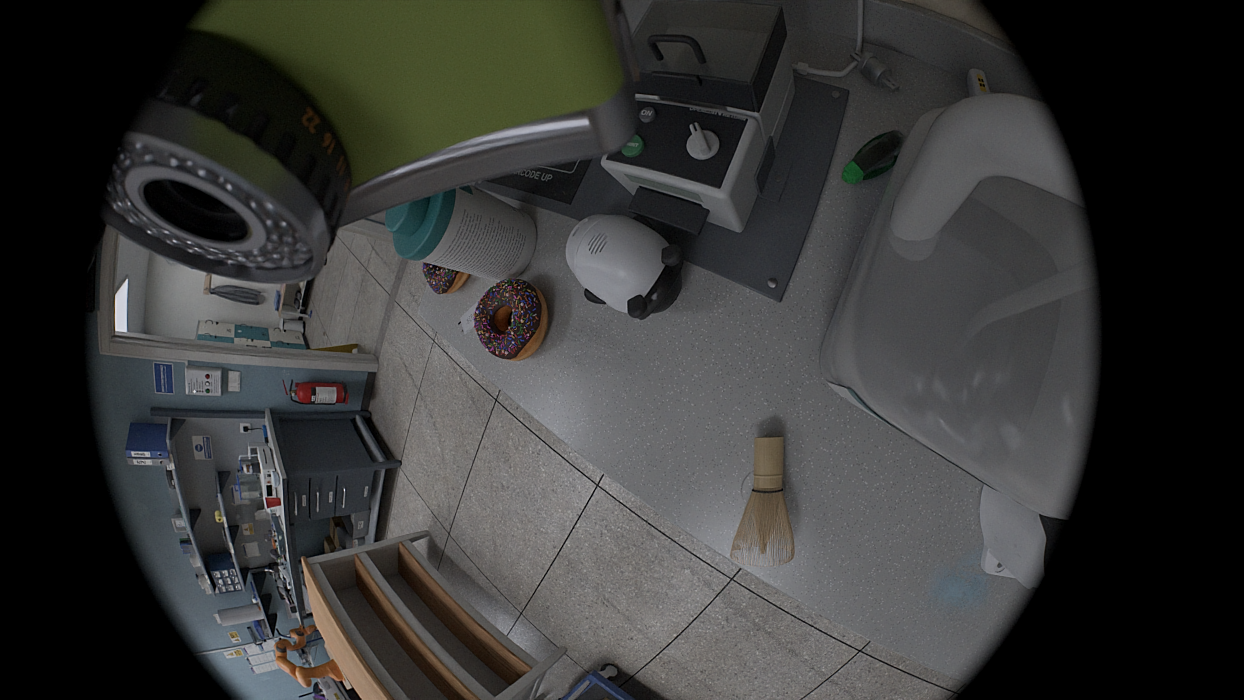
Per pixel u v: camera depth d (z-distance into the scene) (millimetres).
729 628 1022
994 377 65
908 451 225
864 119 257
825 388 276
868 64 230
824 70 272
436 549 1950
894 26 195
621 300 313
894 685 590
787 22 292
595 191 417
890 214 118
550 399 431
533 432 1585
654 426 360
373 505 2184
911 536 207
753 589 1010
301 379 1957
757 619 976
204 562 1310
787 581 265
